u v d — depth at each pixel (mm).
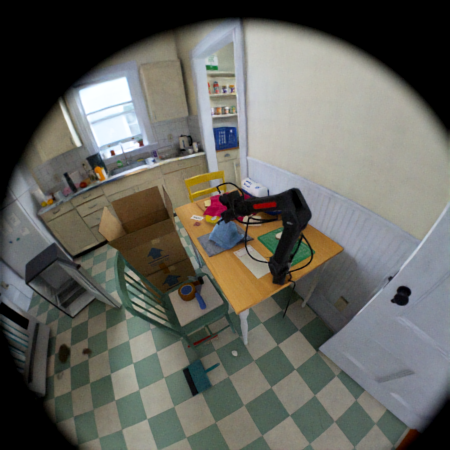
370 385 909
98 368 1154
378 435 759
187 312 1012
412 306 507
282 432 878
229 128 2058
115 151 2096
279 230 1067
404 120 416
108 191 1861
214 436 879
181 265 1442
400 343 608
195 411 987
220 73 1592
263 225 1117
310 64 569
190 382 1118
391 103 418
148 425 905
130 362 1209
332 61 485
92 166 1844
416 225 557
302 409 964
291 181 1110
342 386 1031
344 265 1010
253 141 1252
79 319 1469
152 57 1411
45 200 1546
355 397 964
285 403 1002
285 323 1407
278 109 892
